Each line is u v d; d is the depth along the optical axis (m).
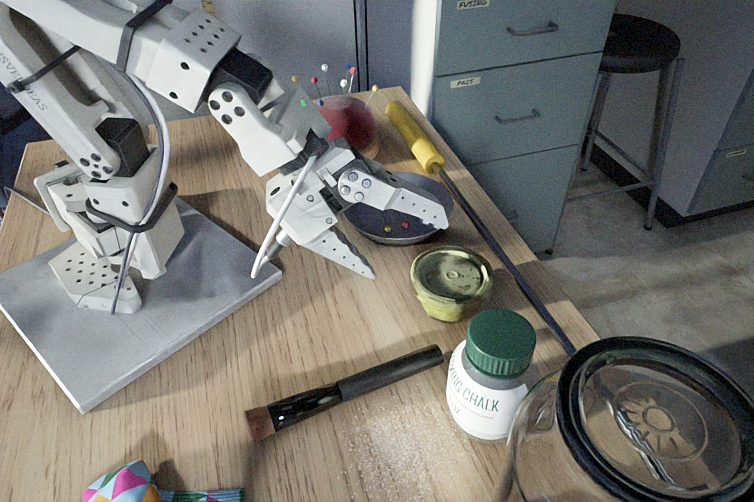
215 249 0.472
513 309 0.430
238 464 0.337
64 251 0.449
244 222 0.516
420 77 1.228
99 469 0.336
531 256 0.476
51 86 0.312
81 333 0.403
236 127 0.309
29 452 0.345
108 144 0.344
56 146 0.623
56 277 0.448
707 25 1.535
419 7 1.147
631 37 1.500
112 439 0.351
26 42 0.304
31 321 0.413
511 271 0.439
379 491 0.324
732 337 1.501
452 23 1.077
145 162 0.373
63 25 0.282
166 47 0.282
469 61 1.143
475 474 0.331
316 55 1.654
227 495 0.321
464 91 1.186
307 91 1.719
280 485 0.327
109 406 0.369
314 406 0.351
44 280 0.446
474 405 0.320
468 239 0.494
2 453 0.345
